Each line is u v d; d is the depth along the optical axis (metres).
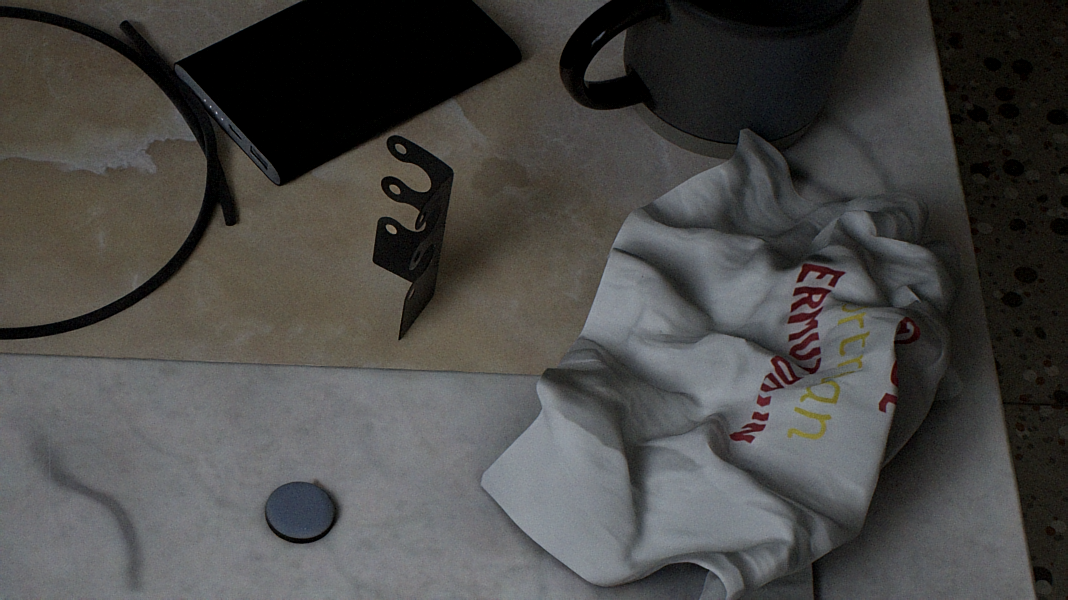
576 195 1.164
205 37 1.209
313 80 1.181
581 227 1.154
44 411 1.092
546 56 1.209
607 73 1.205
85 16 1.214
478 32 1.201
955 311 1.137
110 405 1.095
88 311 1.120
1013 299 2.103
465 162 1.172
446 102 1.192
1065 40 2.261
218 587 1.048
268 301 1.126
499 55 1.195
